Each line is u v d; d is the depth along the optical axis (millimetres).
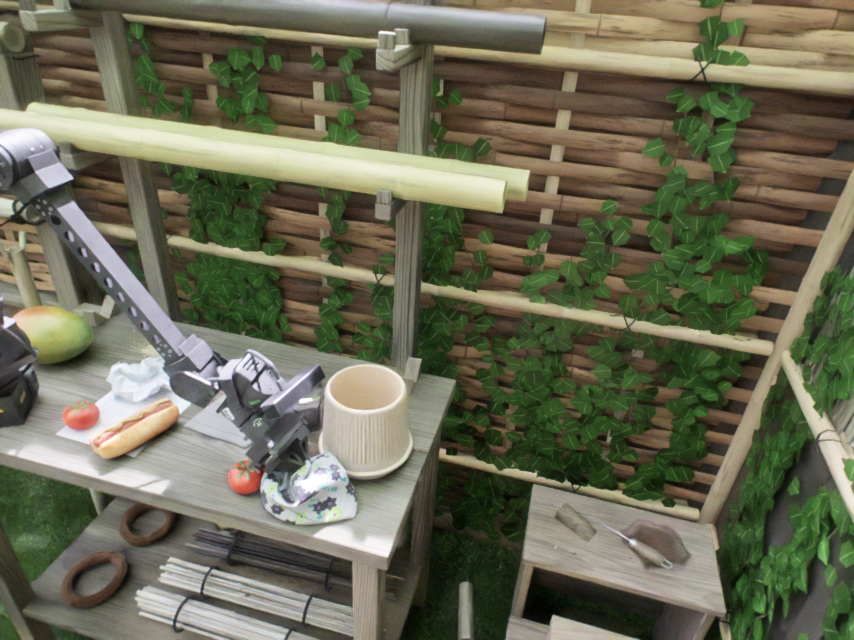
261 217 1447
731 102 1061
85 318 1359
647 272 1291
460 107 1202
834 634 884
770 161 1112
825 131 1058
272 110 1329
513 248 1328
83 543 1529
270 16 977
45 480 1917
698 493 1531
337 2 948
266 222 1449
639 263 1267
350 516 933
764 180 1131
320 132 1311
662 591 1217
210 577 1398
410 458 1059
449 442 1681
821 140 1082
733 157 1102
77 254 851
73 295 1526
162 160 1091
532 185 1264
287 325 1590
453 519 1795
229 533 1570
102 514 1610
